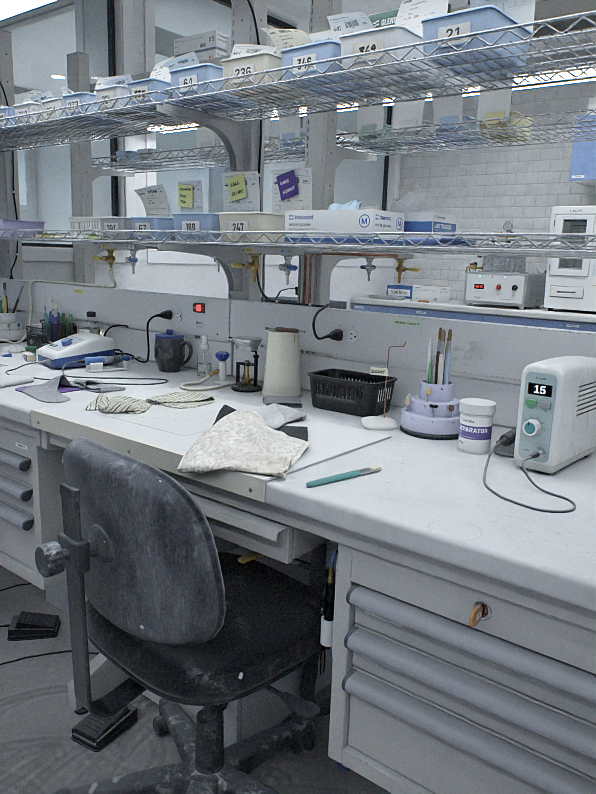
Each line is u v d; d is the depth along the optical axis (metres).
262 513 1.190
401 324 1.677
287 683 1.779
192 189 1.950
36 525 1.707
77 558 1.099
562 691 0.918
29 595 2.412
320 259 2.279
